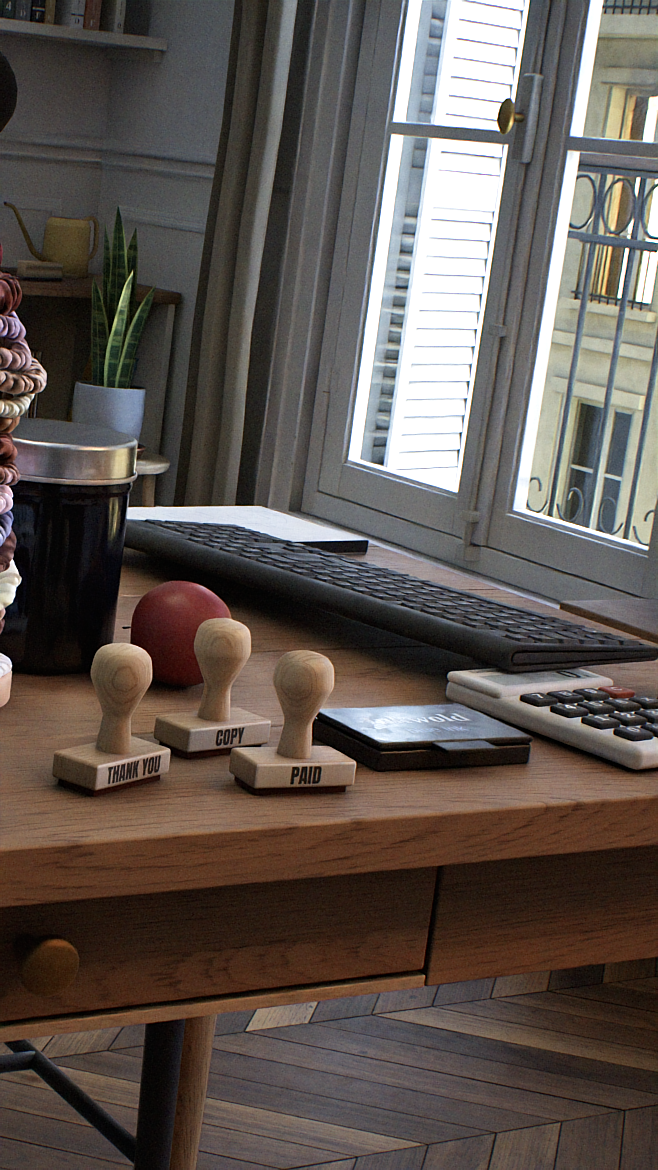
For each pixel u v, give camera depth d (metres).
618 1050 2.813
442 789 1.177
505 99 3.813
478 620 1.433
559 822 1.178
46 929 1.100
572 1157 2.493
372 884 1.197
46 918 1.098
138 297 4.730
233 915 1.156
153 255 4.914
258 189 4.323
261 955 1.172
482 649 1.375
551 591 3.871
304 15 4.401
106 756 1.108
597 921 1.290
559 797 1.185
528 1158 2.479
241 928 1.161
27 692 1.288
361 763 1.211
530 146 3.843
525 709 1.309
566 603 3.212
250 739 1.205
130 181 5.000
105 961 1.123
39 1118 2.452
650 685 1.472
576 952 1.288
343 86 4.303
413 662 1.467
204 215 4.740
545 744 1.291
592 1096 2.663
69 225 4.874
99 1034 2.695
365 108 4.289
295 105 4.438
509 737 1.234
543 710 1.305
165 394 4.889
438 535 4.137
